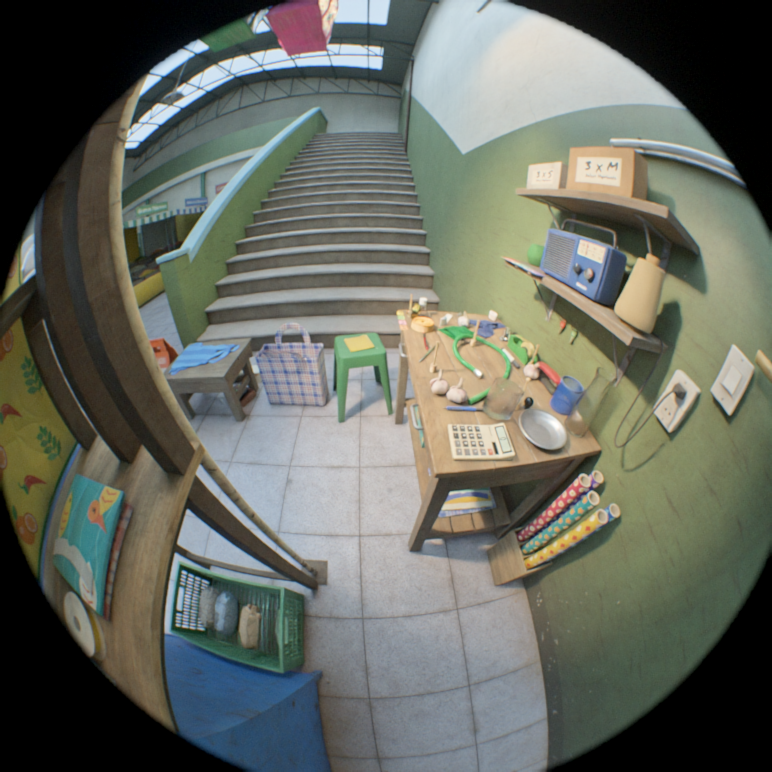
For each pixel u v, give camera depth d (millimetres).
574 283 500
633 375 471
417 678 540
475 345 972
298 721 193
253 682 268
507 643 637
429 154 2255
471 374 812
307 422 1587
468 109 1012
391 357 2242
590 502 480
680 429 312
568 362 749
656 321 373
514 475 635
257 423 1537
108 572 81
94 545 83
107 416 166
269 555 470
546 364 879
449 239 1948
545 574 733
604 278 407
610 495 521
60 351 83
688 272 236
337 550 991
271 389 1604
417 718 366
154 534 152
